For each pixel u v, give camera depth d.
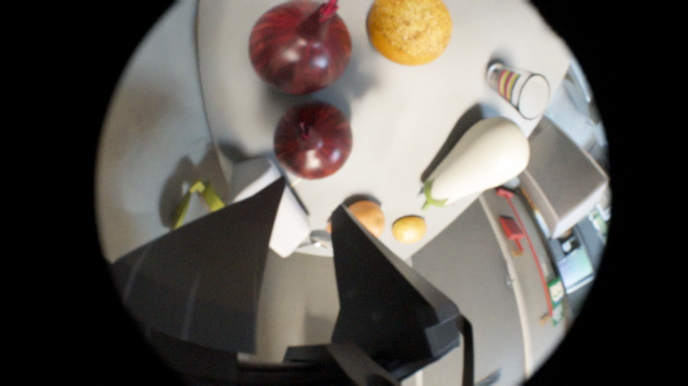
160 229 0.114
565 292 0.618
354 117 0.182
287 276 0.564
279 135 0.134
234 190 0.180
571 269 2.770
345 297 0.074
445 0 0.081
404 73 0.143
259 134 0.195
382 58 0.134
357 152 0.218
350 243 0.084
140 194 0.085
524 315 0.546
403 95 0.161
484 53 0.112
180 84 0.106
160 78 0.076
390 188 0.266
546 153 0.697
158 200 0.111
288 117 0.132
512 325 0.521
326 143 0.134
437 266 0.728
